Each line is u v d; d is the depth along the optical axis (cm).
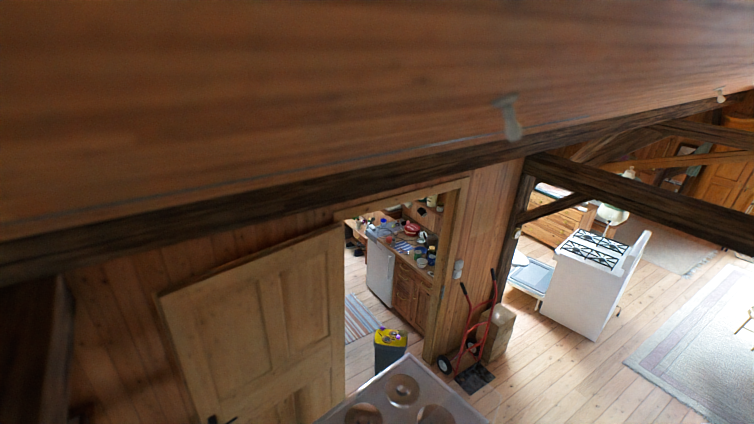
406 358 263.9
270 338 209.0
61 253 139.9
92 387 175.4
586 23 74.2
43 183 79.3
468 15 56.2
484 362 374.2
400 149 175.0
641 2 71.2
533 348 392.9
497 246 343.2
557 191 541.0
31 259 135.6
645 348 397.2
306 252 201.6
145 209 144.7
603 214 488.9
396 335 338.6
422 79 80.6
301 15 44.1
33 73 40.9
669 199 227.9
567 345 398.2
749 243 200.5
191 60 47.2
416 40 59.9
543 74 106.7
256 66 53.7
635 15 77.7
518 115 171.8
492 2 54.3
